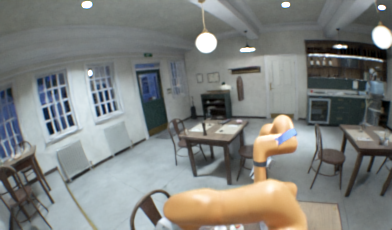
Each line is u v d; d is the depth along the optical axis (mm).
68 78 2173
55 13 1020
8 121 1063
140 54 3838
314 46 3596
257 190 254
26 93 1364
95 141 2915
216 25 3823
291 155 2672
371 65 2914
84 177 2461
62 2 913
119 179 2428
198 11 2747
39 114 1676
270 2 2409
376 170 1671
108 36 2466
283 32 3852
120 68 3347
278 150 545
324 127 3722
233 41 4612
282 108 4713
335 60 3449
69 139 2331
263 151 548
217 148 3337
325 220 615
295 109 4528
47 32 1240
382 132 1357
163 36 3874
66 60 2051
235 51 4713
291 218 228
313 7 2358
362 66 2957
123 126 3517
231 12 2224
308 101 3821
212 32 4478
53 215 987
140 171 2675
